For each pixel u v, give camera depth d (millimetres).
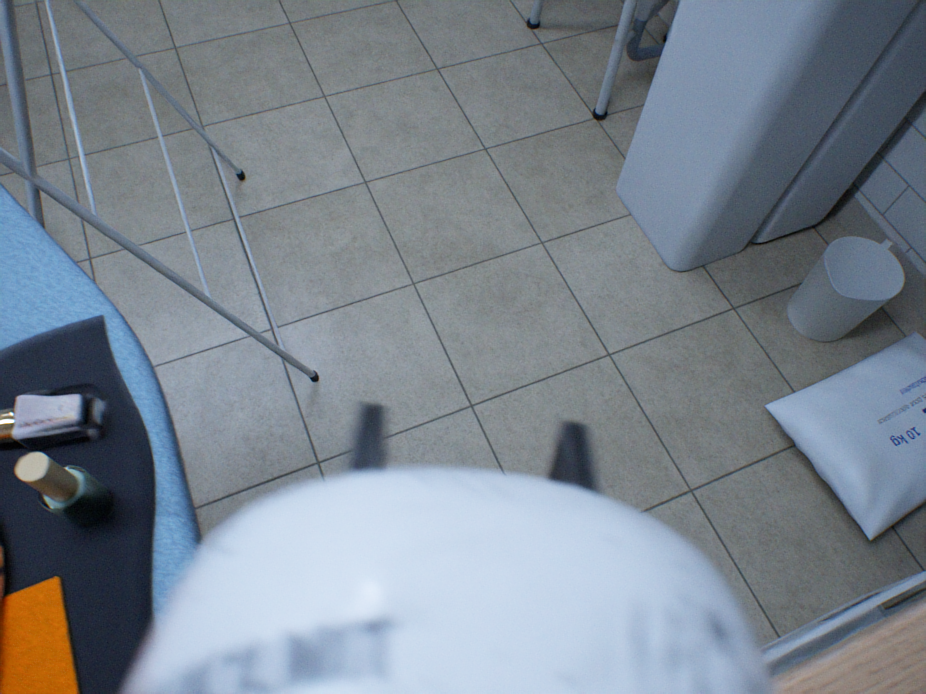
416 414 1392
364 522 72
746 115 1208
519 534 71
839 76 1160
